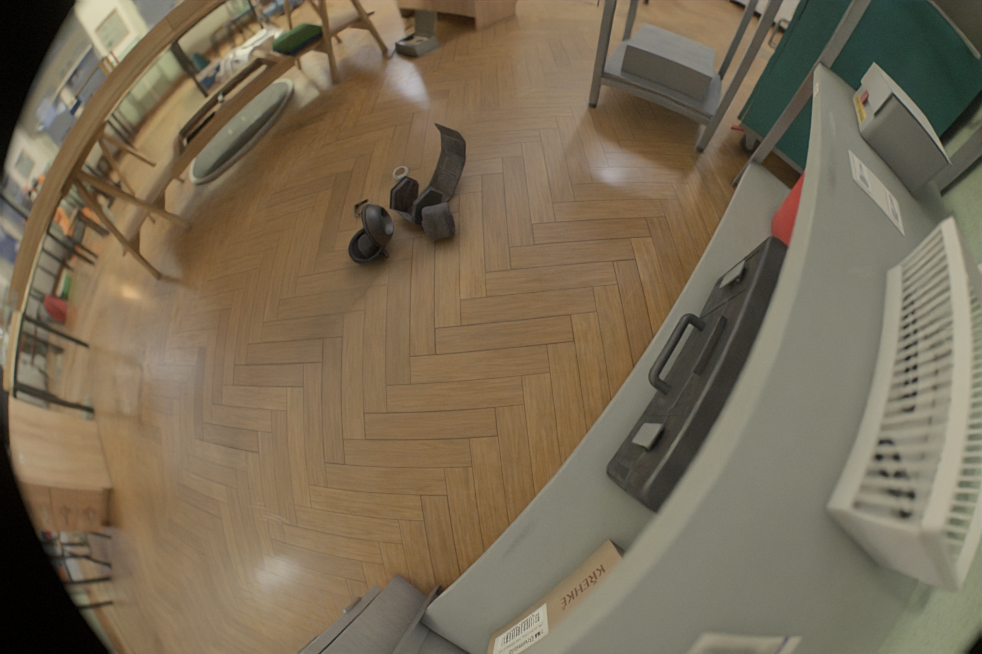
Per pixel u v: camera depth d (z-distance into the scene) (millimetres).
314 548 477
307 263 719
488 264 725
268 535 466
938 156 160
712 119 751
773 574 111
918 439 127
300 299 684
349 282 703
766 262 403
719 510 129
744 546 120
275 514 492
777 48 508
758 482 134
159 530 347
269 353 632
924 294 182
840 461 133
